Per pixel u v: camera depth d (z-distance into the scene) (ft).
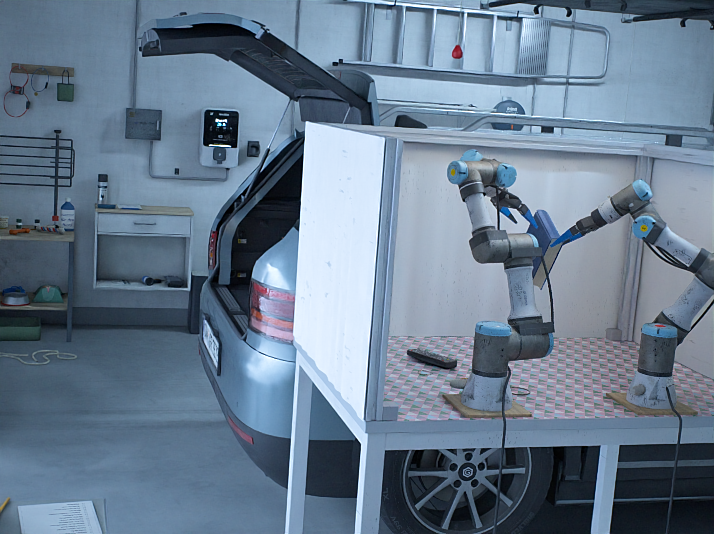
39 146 22.130
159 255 23.161
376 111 12.331
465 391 8.589
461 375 9.604
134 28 22.215
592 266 11.455
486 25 24.225
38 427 16.178
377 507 8.244
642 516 14.367
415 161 10.722
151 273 23.185
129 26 22.181
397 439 8.187
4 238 20.697
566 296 11.424
